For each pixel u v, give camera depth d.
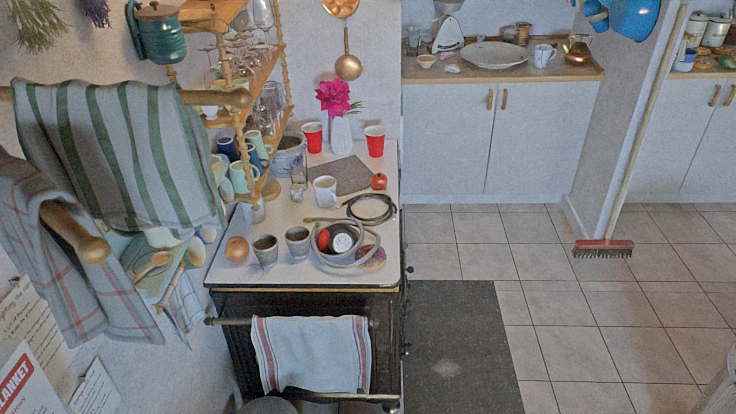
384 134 2.062
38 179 0.484
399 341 1.719
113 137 0.604
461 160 2.835
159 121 0.570
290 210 1.834
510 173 2.876
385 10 1.920
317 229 1.736
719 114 2.607
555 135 2.716
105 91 0.570
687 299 2.434
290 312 1.632
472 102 2.616
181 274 1.083
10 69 0.780
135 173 0.622
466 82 2.529
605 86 2.479
